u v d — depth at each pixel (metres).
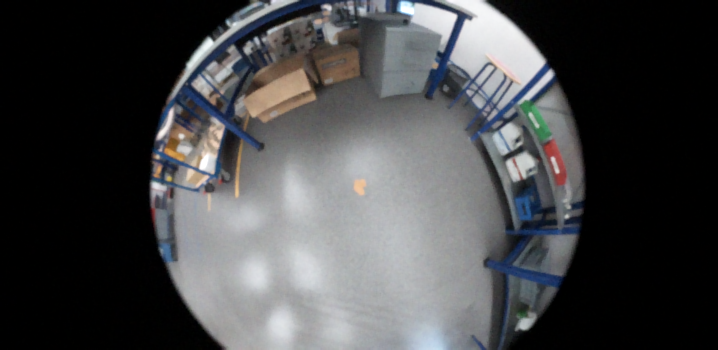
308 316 0.573
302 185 0.797
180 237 0.617
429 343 0.478
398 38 0.451
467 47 0.598
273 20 0.352
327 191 0.786
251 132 0.939
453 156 0.835
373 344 0.507
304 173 0.817
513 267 0.386
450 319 0.535
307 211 0.757
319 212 0.756
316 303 0.606
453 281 0.624
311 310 0.589
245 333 0.417
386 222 0.738
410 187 0.785
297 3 0.140
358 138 0.872
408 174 0.805
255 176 0.822
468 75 0.753
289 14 0.368
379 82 0.823
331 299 0.618
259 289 0.604
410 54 0.570
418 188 0.783
